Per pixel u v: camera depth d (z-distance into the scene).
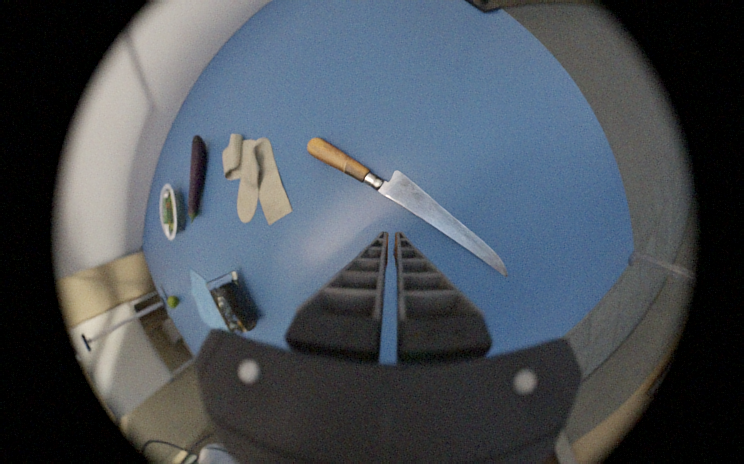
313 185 0.292
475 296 0.276
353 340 0.051
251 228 0.331
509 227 0.248
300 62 0.255
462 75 0.217
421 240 0.277
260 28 0.246
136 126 0.215
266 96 0.278
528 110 0.205
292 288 0.335
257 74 0.272
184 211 0.382
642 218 0.551
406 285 0.085
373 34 0.223
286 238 0.318
